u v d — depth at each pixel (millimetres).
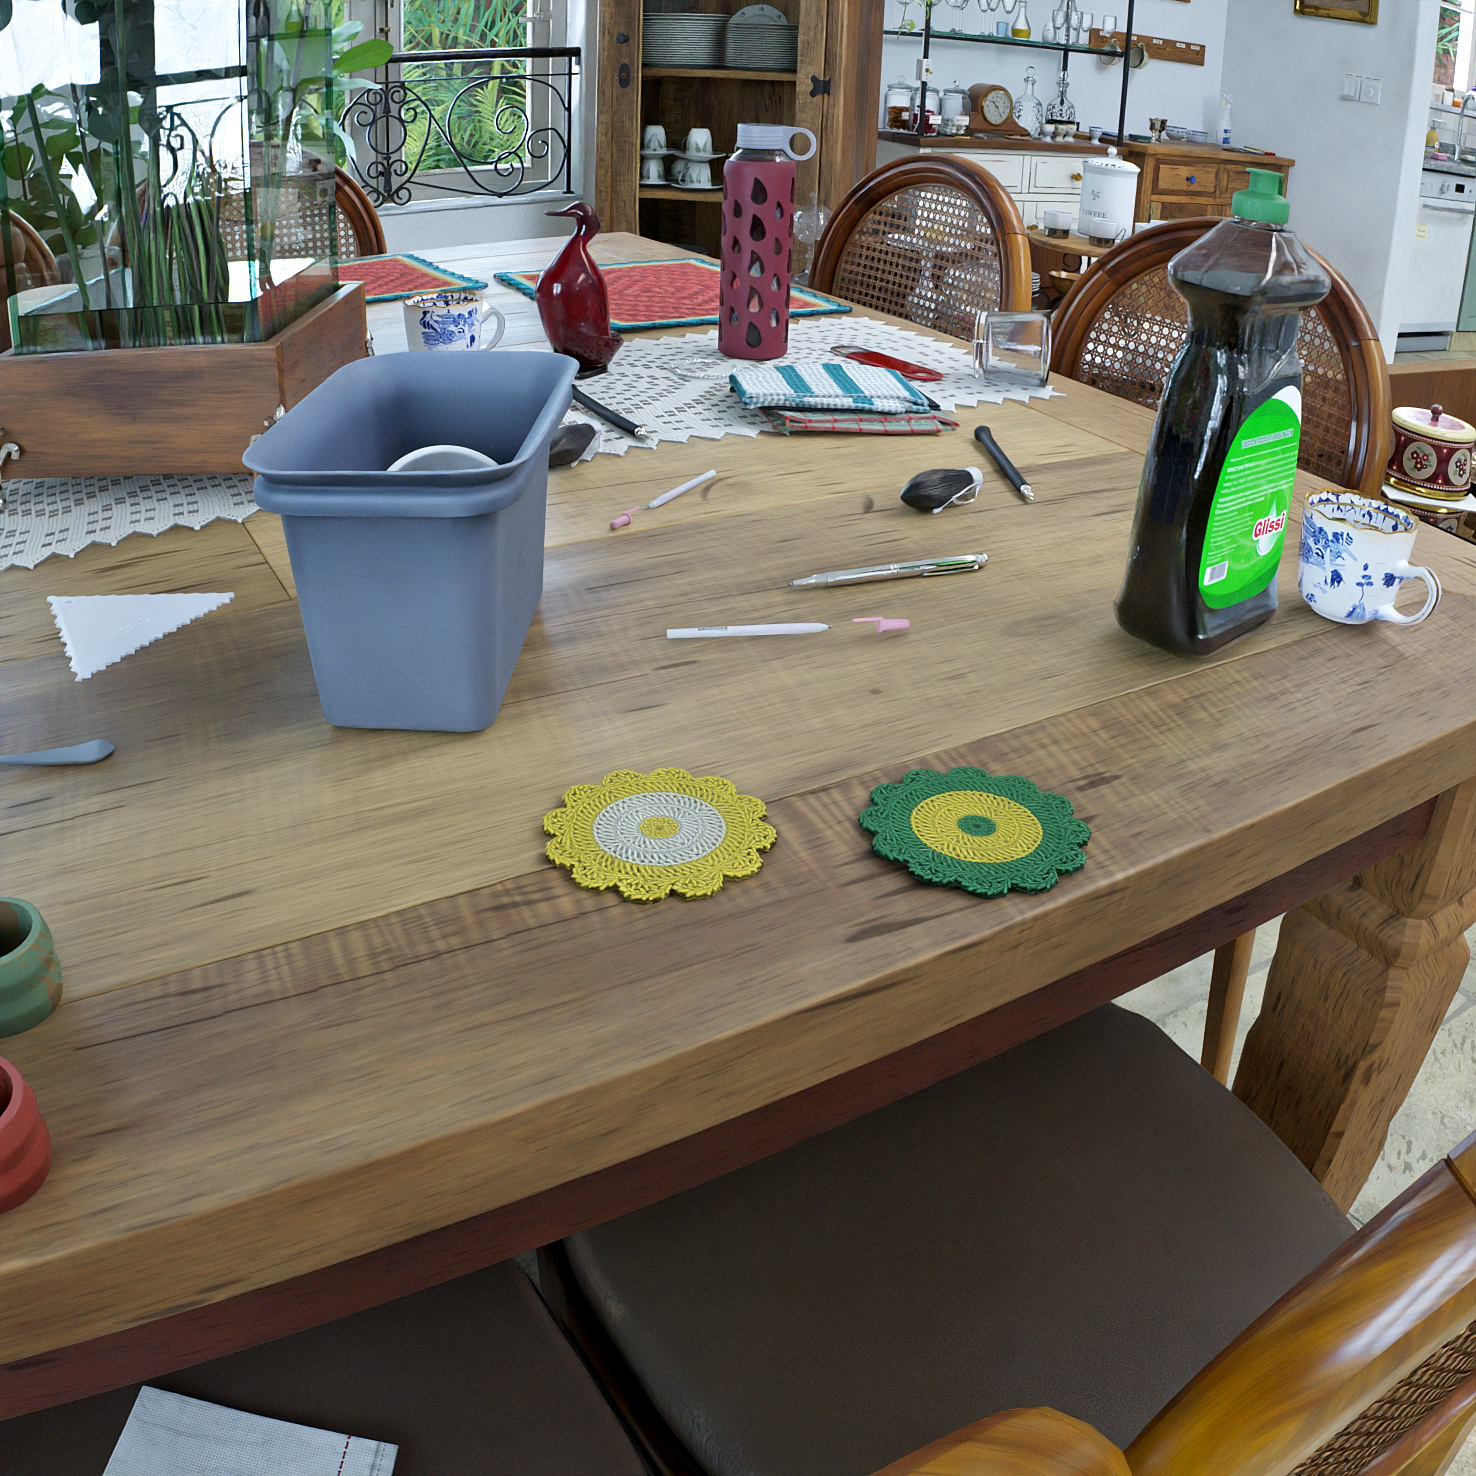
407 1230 422
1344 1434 371
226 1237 382
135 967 471
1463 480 1930
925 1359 680
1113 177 2721
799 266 3495
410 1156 408
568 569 817
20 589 774
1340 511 814
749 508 920
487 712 628
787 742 642
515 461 560
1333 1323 273
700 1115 473
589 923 513
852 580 806
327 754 615
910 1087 643
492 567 593
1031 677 712
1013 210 1502
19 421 867
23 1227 356
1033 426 1136
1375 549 752
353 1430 616
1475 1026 1606
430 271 1695
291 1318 494
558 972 486
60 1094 408
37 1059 421
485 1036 453
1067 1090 871
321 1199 396
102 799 570
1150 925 582
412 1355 665
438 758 616
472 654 607
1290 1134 1037
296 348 895
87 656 690
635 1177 564
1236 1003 1417
